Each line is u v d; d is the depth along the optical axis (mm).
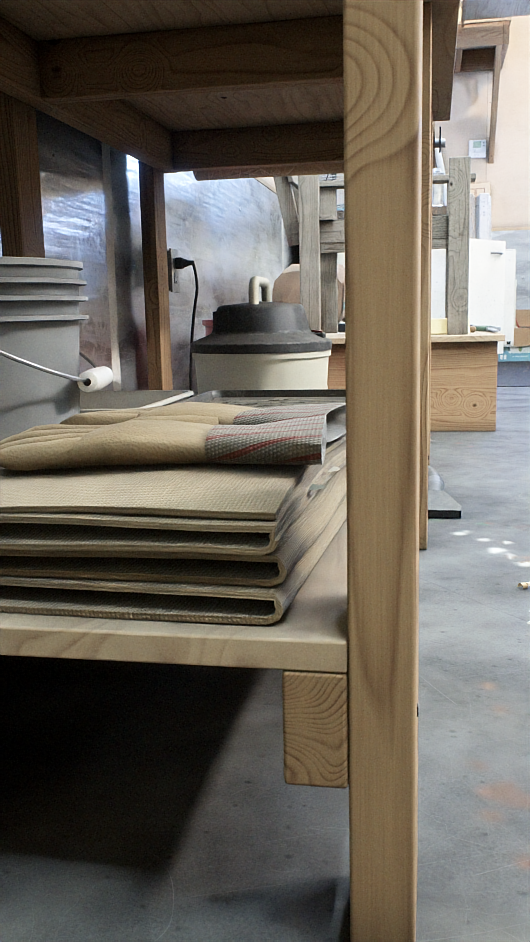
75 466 635
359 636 496
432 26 1331
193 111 1960
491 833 658
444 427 2818
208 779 744
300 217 2852
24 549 556
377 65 444
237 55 1383
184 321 2677
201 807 702
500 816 680
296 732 513
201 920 572
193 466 642
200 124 2095
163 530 556
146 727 840
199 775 751
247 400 1363
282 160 2132
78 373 950
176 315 2594
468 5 5416
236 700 894
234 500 541
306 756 515
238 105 1913
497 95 6034
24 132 1478
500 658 985
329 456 744
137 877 617
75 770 764
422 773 745
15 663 1004
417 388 470
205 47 1390
